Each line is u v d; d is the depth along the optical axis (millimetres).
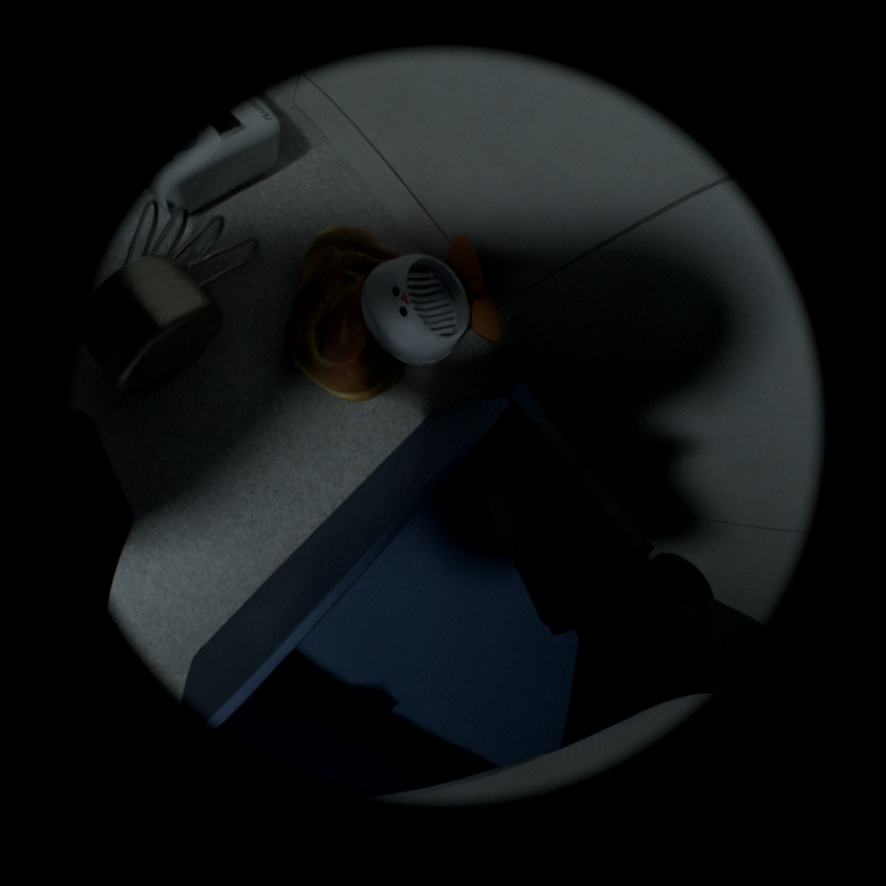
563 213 212
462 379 346
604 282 229
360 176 310
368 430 301
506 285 294
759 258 149
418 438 279
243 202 260
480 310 266
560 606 65
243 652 171
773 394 193
